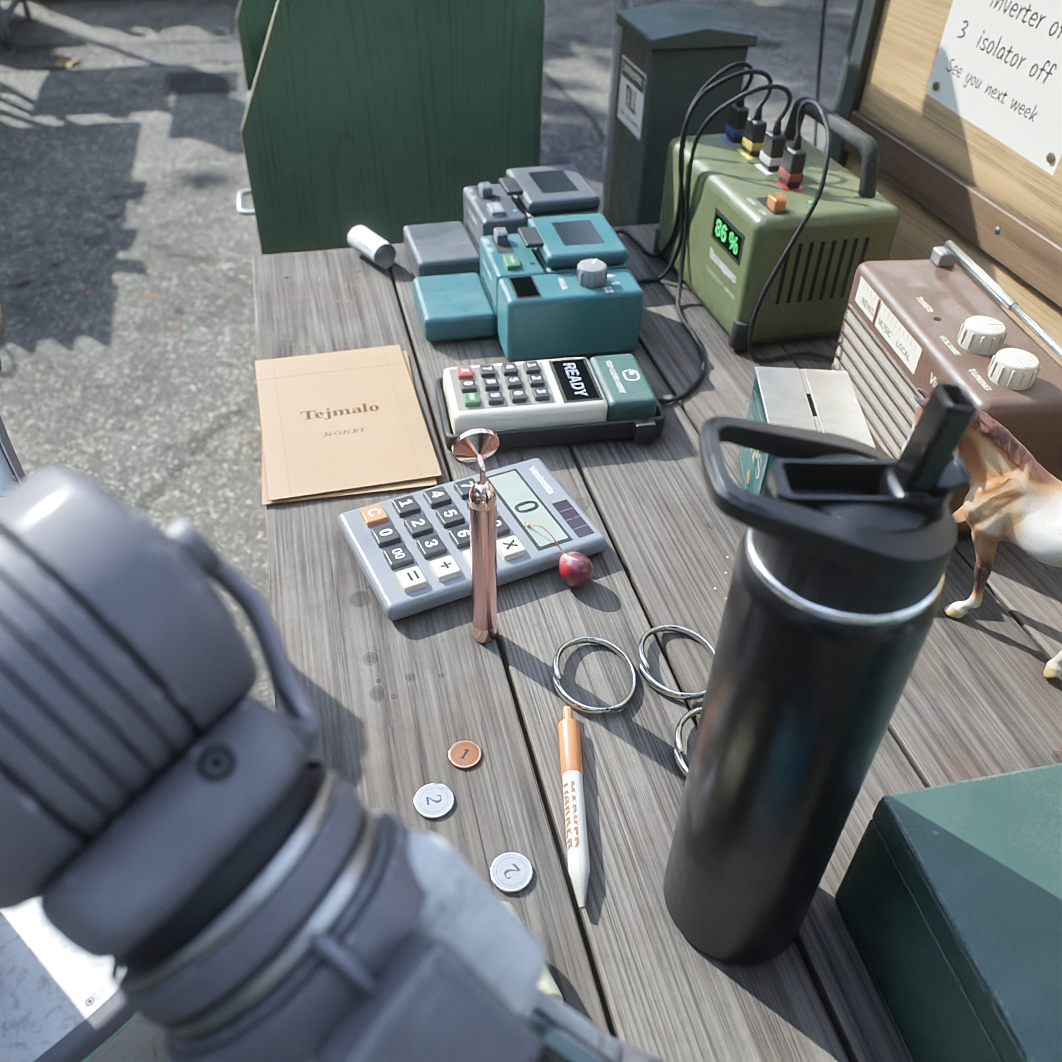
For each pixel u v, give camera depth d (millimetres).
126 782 191
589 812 538
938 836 423
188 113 3658
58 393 2177
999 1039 370
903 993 440
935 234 996
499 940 223
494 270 904
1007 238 882
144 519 204
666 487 766
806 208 865
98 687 181
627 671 618
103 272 2636
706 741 399
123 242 2784
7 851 175
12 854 176
